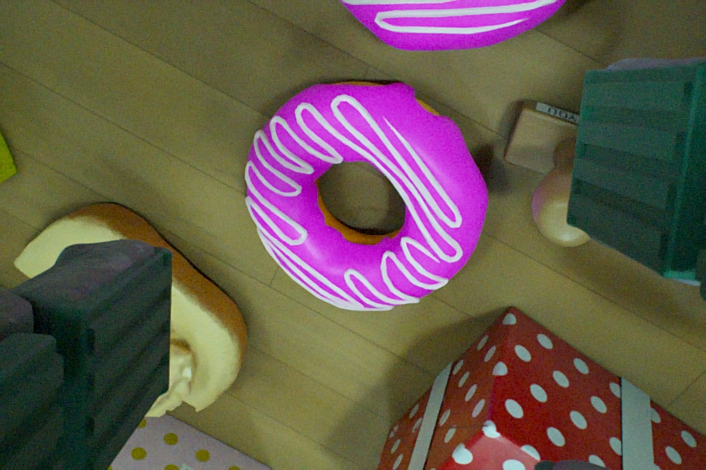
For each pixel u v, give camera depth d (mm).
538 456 274
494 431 273
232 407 429
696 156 66
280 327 387
